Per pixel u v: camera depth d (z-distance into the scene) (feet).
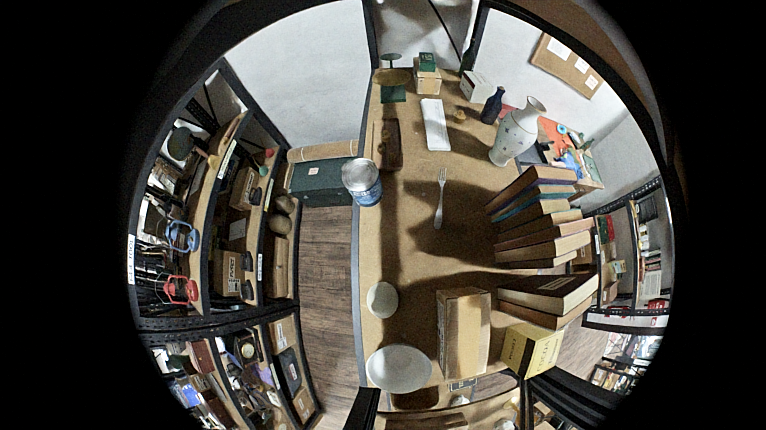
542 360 0.647
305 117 3.523
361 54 2.167
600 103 1.593
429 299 1.280
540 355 0.668
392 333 1.198
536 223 0.875
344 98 3.202
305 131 4.024
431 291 1.299
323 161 4.302
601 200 3.505
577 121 2.762
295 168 4.285
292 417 1.580
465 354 0.827
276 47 1.438
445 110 1.881
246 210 3.319
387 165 1.623
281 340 3.132
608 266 2.466
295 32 1.309
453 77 2.173
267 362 2.157
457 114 1.726
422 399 1.963
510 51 1.746
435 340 1.168
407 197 1.536
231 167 3.550
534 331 0.880
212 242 2.766
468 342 0.854
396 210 1.503
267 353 2.289
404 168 1.624
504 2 0.344
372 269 1.361
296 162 4.155
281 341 3.115
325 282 4.677
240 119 2.195
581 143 2.936
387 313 1.114
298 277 4.704
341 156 4.112
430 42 1.953
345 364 3.852
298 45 1.609
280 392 1.908
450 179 1.583
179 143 1.189
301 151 3.924
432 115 1.780
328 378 3.616
